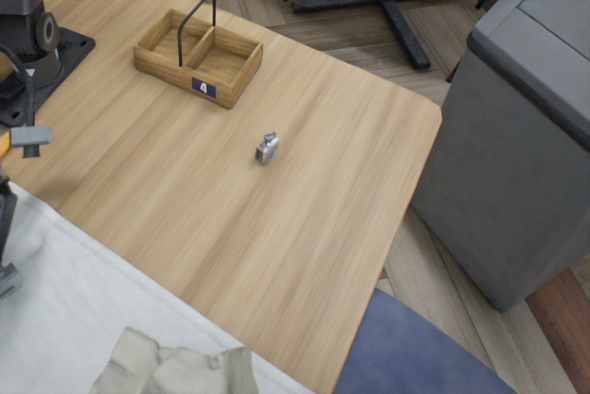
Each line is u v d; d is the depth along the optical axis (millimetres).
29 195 709
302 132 793
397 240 1451
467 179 1269
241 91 835
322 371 573
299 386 561
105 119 801
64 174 733
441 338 849
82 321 601
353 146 778
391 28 2050
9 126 781
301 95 844
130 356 560
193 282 636
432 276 1385
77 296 620
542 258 1141
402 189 731
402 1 2143
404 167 755
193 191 720
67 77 857
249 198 715
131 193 716
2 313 605
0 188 566
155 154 760
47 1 987
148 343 567
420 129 803
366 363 830
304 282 639
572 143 987
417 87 1842
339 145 779
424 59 1888
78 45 894
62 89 839
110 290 626
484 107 1153
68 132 782
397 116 819
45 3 983
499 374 1230
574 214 1032
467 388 809
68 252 656
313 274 646
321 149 773
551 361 1252
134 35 929
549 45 1014
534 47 1030
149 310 611
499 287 1283
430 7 2144
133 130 788
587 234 1177
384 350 841
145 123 797
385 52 1957
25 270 639
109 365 544
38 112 807
